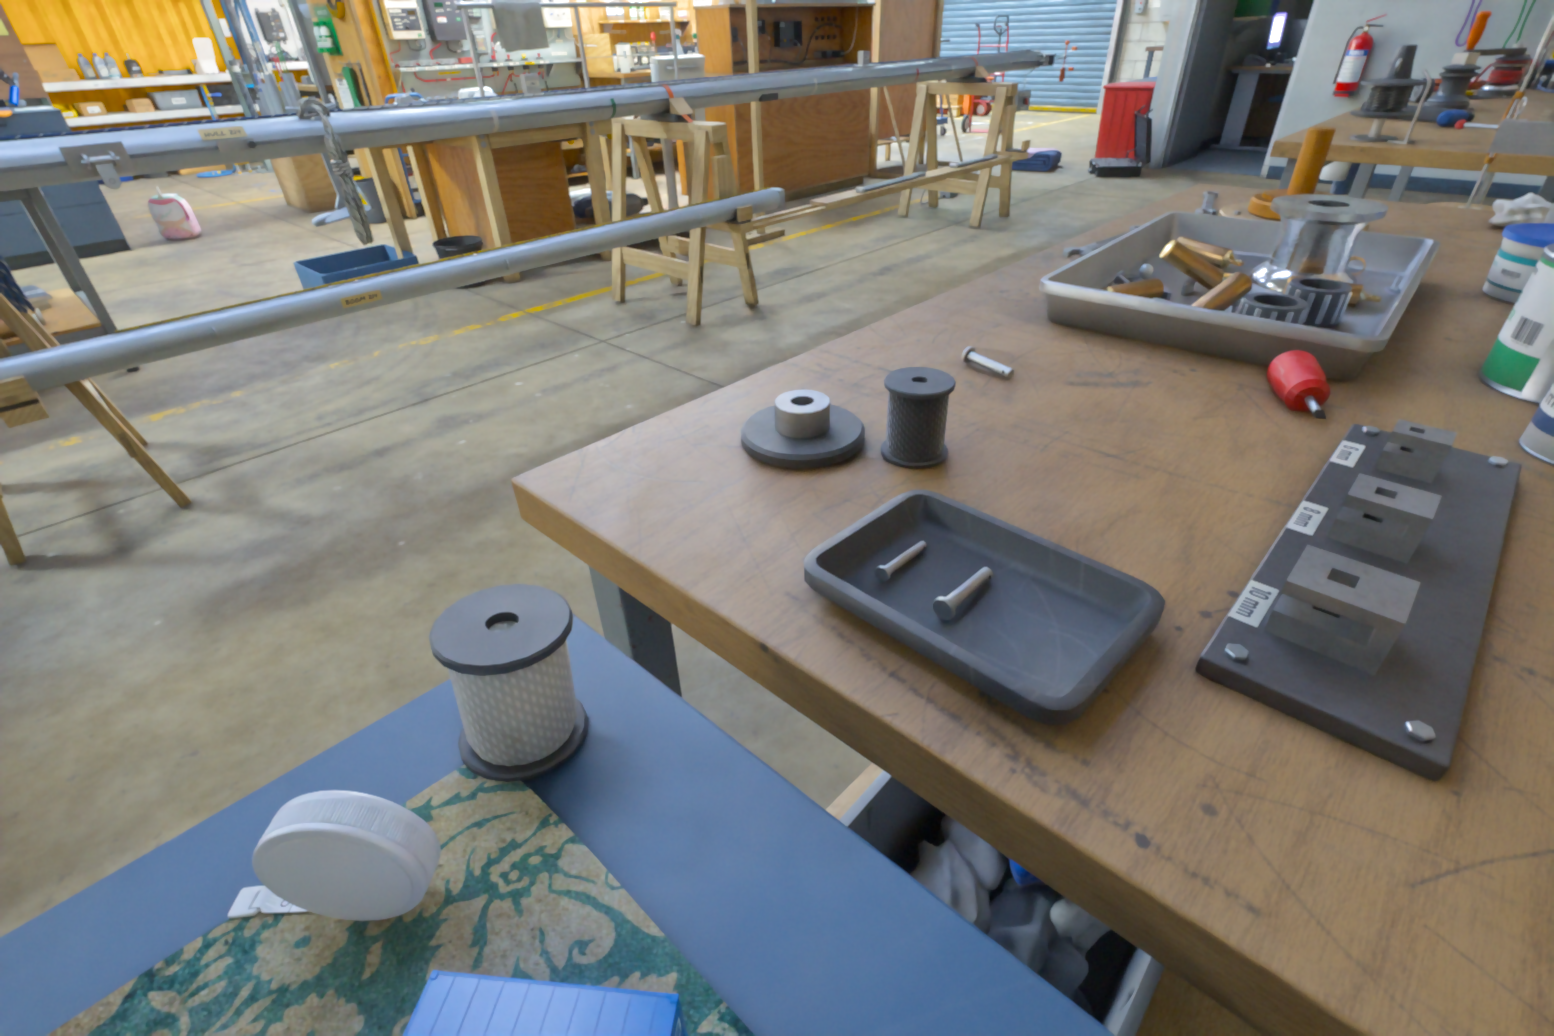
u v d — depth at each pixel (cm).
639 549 47.4
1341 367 64.5
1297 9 817.4
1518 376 61.3
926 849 89.0
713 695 156.8
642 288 407.7
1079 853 29.7
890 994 22.5
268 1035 21.8
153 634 178.4
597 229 280.8
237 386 307.2
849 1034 21.6
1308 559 37.3
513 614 28.4
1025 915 82.1
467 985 19.9
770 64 568.3
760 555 46.5
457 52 610.8
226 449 259.4
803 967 23.2
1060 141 843.9
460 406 283.9
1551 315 58.5
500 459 247.3
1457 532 44.3
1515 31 494.6
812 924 24.3
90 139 202.7
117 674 167.3
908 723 35.0
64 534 216.6
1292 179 109.3
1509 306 80.5
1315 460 54.2
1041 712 33.1
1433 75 529.3
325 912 24.0
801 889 25.3
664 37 749.6
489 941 23.9
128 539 213.4
